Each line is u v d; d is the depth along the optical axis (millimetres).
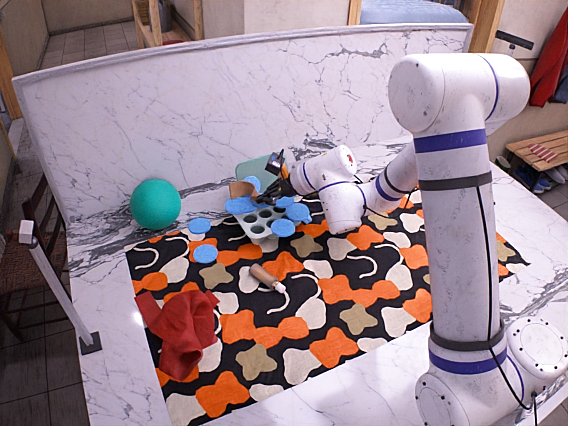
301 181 1202
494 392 659
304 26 1509
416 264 1290
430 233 676
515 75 623
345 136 1761
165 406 908
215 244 1325
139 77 1191
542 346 724
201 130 1420
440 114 595
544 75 2151
